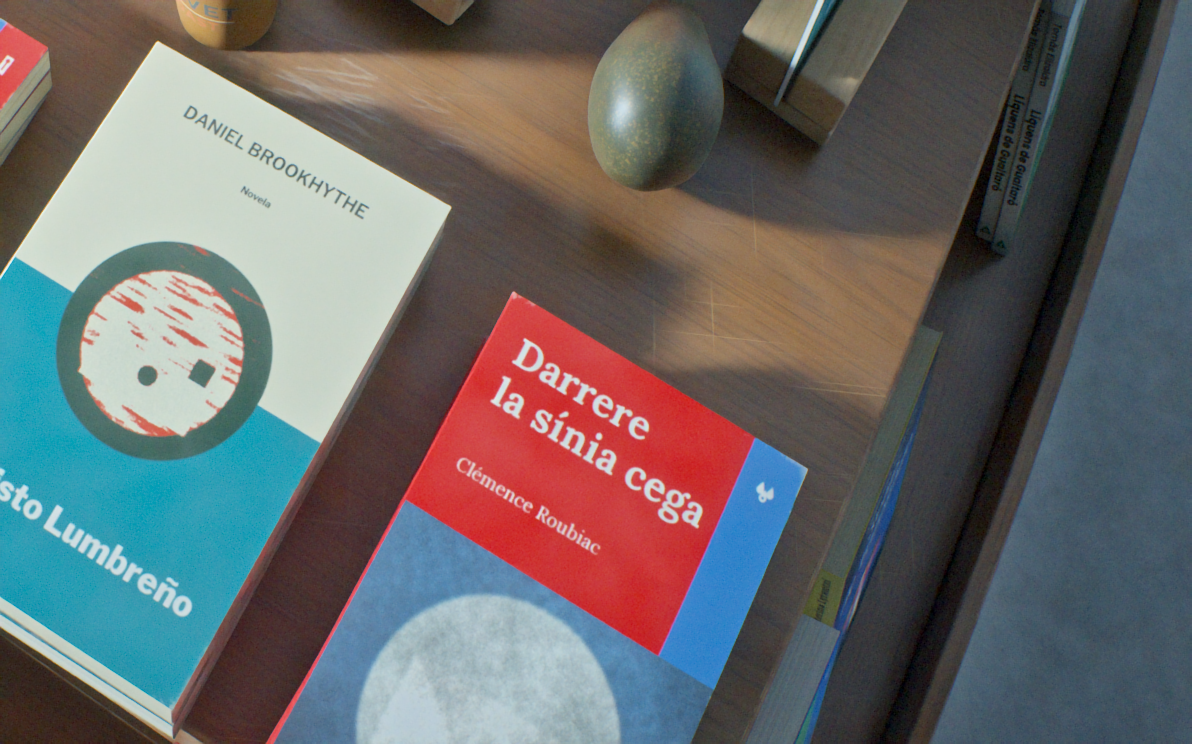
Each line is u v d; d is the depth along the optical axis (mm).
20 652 899
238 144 702
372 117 761
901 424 741
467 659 611
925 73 784
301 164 699
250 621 667
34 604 622
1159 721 1552
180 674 612
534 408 652
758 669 665
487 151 756
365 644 613
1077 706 1558
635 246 740
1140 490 1651
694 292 732
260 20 757
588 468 642
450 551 628
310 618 669
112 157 698
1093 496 1647
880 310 731
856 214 750
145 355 663
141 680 611
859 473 703
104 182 693
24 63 705
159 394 656
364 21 782
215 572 628
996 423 969
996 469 933
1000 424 971
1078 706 1558
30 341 664
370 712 603
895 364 721
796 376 717
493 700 605
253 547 632
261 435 650
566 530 632
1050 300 991
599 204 747
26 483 640
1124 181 987
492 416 650
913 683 886
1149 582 1611
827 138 757
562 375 657
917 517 944
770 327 726
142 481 642
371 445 699
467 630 616
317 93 765
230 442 649
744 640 669
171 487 641
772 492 640
